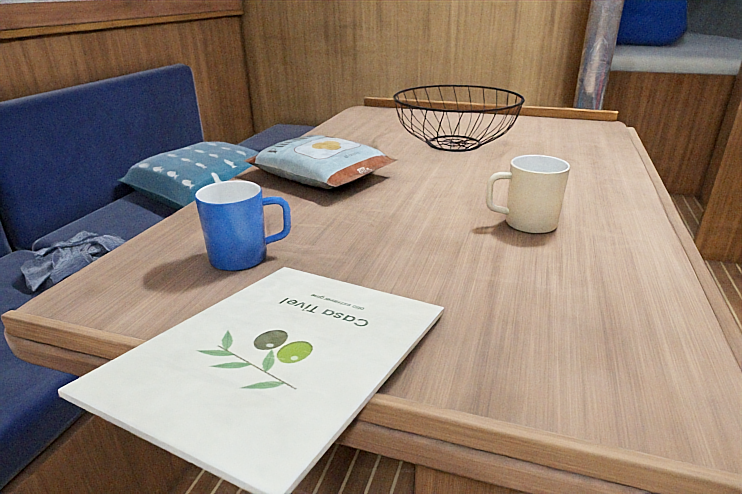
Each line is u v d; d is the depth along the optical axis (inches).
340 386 15.81
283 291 22.05
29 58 53.46
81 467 35.20
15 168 50.20
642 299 22.28
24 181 51.28
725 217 79.15
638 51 106.91
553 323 20.76
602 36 51.81
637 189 34.03
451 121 51.09
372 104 57.31
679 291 22.83
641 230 28.44
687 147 103.50
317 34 86.11
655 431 15.75
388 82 86.02
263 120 96.67
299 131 88.96
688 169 105.27
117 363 16.58
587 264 25.07
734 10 138.78
